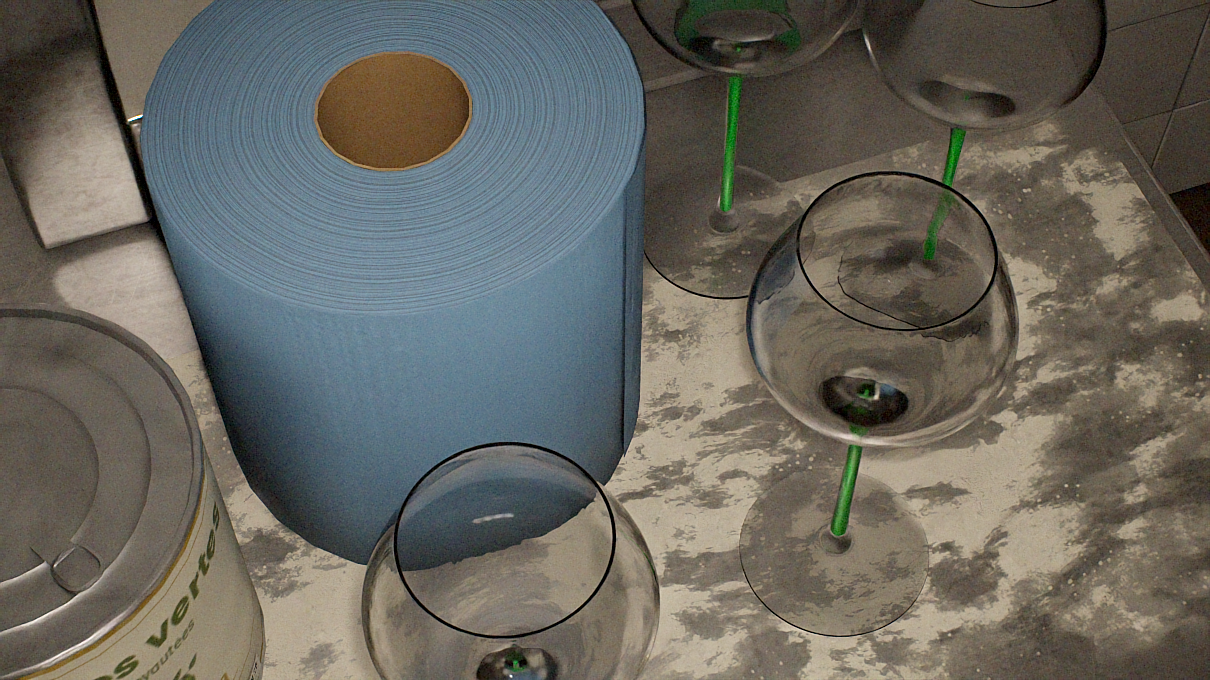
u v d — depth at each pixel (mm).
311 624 804
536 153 698
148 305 900
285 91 716
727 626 804
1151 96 1865
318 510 792
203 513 678
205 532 682
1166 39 1795
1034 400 869
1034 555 823
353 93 735
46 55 815
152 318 895
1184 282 906
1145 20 1762
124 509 667
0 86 818
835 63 987
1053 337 889
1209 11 1786
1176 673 792
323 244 675
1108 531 830
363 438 727
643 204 740
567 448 780
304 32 733
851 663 794
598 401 777
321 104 716
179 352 884
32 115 838
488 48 728
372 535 794
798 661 795
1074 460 851
